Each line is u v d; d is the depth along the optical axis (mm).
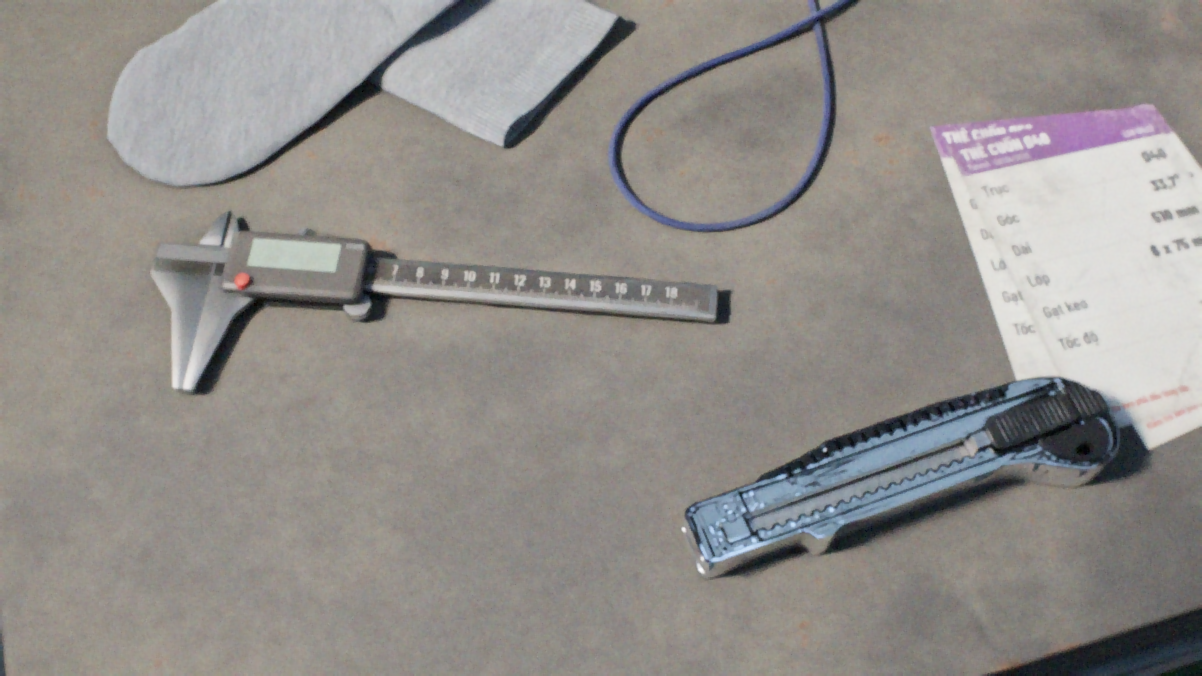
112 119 616
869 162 617
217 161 604
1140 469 545
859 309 580
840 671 505
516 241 593
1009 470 532
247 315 574
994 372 566
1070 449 530
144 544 524
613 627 512
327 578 519
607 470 543
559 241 594
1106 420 536
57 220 596
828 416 555
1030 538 531
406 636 509
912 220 602
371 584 518
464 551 526
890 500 520
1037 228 600
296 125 613
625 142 620
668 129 624
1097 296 584
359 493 536
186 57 630
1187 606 517
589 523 532
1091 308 581
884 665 506
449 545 527
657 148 618
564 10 645
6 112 626
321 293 563
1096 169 617
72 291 579
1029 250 594
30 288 579
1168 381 564
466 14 647
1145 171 617
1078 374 565
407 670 503
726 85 637
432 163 613
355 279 566
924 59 647
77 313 573
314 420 551
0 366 560
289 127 612
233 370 561
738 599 518
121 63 641
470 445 547
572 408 555
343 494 536
